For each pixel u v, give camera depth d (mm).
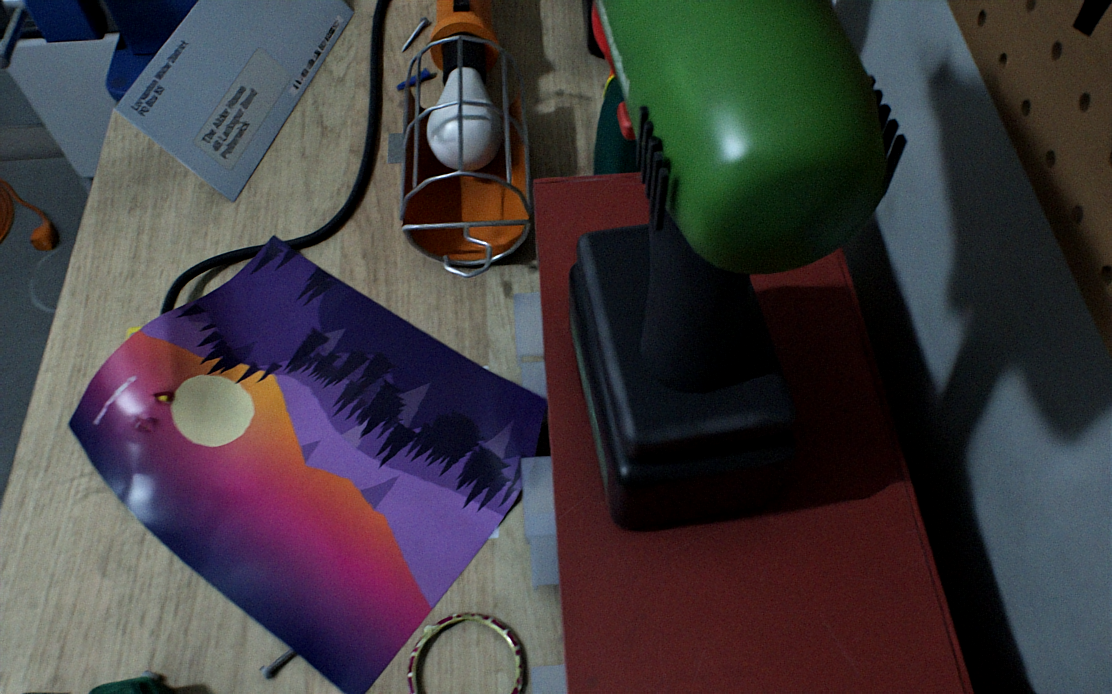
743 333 342
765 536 394
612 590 383
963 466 454
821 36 214
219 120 720
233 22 744
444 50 726
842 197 213
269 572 555
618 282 373
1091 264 297
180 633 537
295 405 617
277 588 550
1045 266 368
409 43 811
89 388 599
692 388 342
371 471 590
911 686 360
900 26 494
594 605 380
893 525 396
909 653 367
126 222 709
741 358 352
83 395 602
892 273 528
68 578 557
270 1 773
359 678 520
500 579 551
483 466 590
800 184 206
